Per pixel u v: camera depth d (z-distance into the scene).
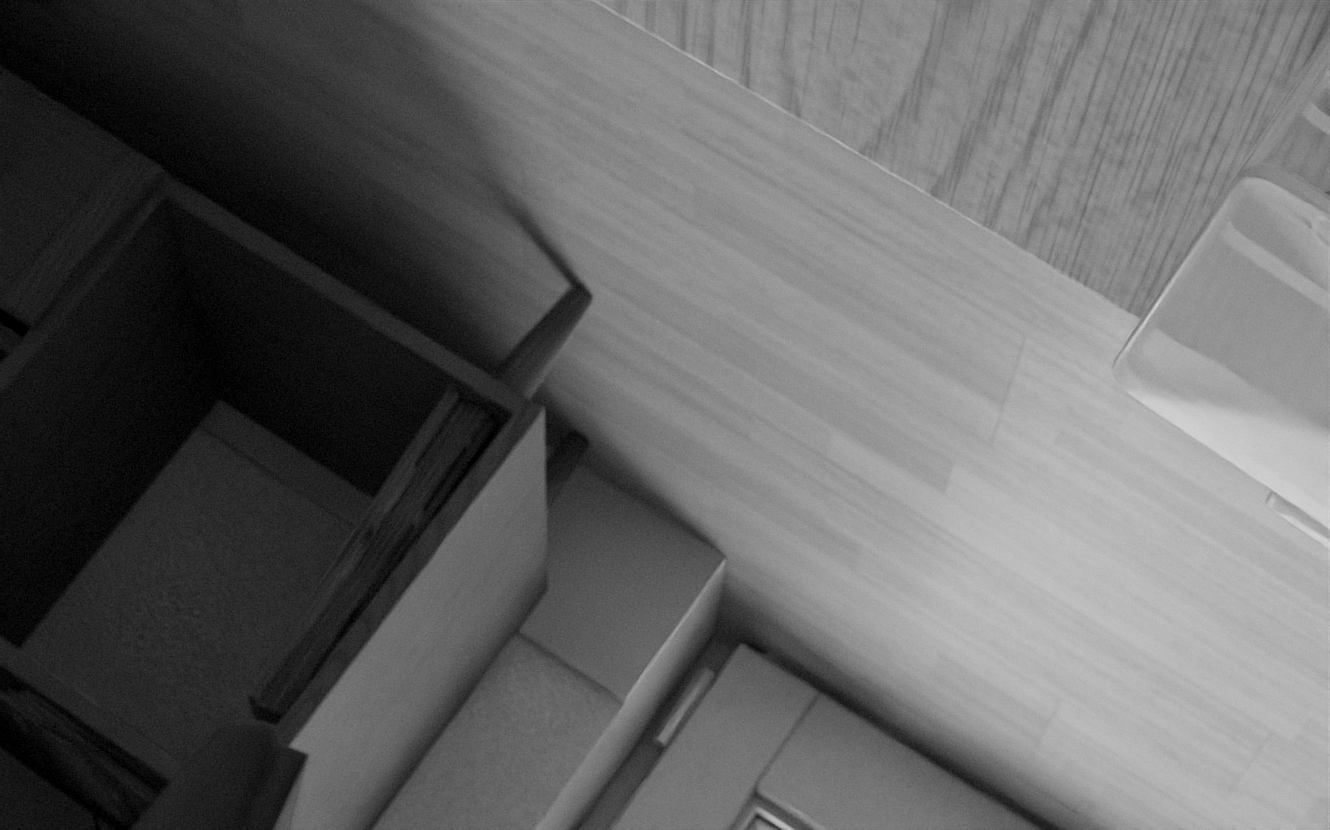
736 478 2.566
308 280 2.371
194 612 2.708
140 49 2.585
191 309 2.585
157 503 2.755
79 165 2.387
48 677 2.237
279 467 2.760
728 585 2.797
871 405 2.279
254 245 2.383
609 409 2.613
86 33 2.632
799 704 2.834
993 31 0.351
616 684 2.679
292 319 2.460
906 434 2.284
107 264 2.371
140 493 2.719
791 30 0.379
